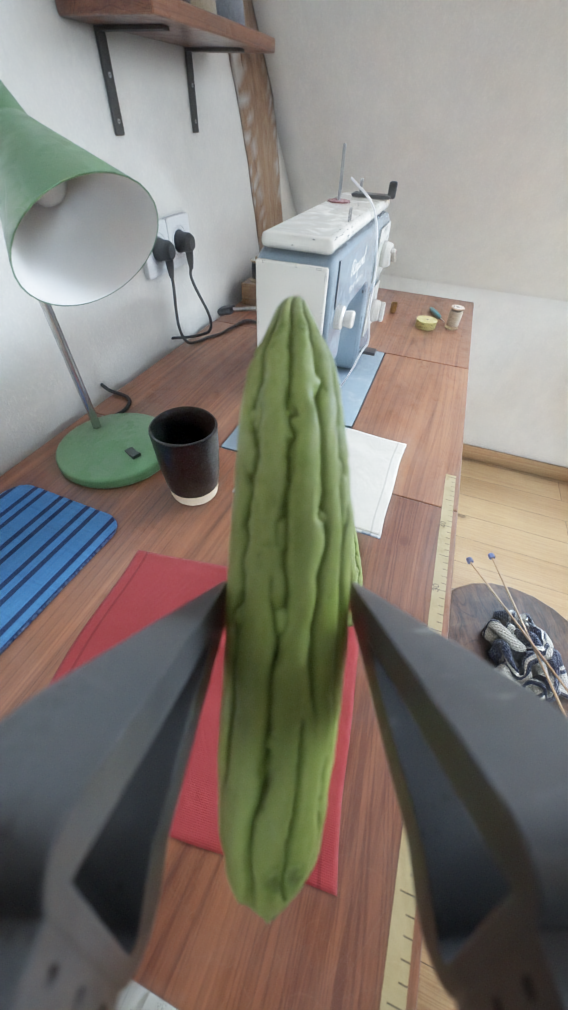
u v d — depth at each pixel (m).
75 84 0.477
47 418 0.578
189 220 0.755
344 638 0.104
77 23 0.459
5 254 0.458
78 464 0.497
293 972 0.221
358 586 0.111
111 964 0.056
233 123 0.798
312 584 0.096
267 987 0.217
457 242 1.157
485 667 0.071
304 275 0.408
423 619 0.381
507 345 1.413
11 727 0.055
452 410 0.657
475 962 0.052
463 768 0.054
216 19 0.494
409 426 0.618
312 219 0.456
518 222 1.029
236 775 0.098
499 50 0.695
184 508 0.475
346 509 0.109
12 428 0.530
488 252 1.159
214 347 0.797
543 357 1.397
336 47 0.763
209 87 0.701
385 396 0.682
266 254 0.423
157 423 0.431
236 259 0.966
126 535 0.442
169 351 0.814
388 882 0.249
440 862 0.068
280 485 0.099
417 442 0.588
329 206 0.525
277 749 0.094
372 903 0.242
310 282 0.411
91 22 0.461
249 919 0.235
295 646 0.095
